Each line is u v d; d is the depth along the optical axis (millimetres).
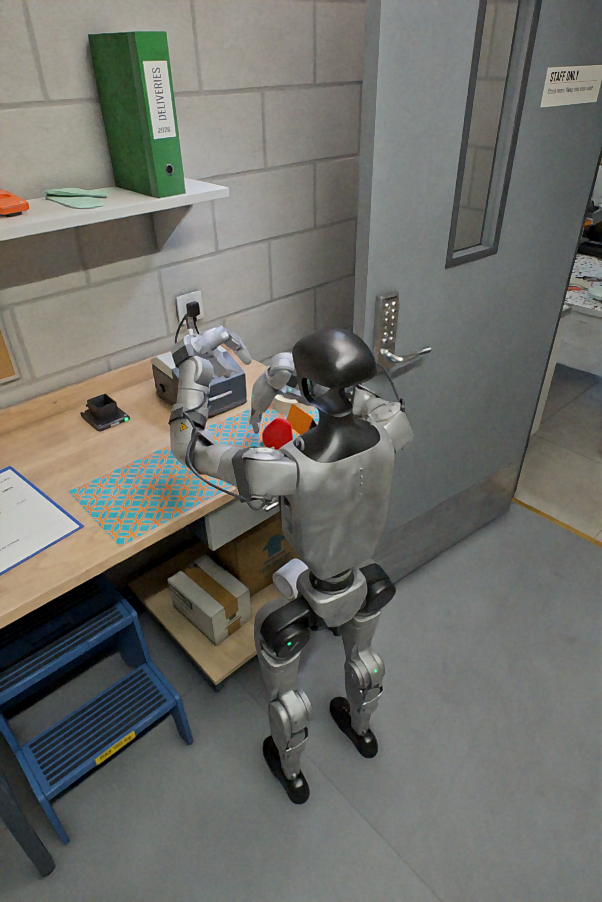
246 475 961
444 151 1347
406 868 1439
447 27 1195
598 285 2852
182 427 1061
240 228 1705
